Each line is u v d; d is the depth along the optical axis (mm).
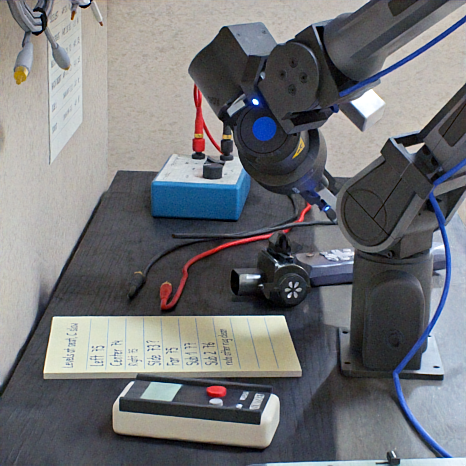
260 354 1051
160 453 885
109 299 1188
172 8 1664
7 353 1082
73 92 1392
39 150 1203
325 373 1029
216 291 1218
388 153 988
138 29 1672
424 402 979
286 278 1158
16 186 1098
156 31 1672
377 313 1013
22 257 1135
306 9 1659
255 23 1125
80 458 875
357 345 1061
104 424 927
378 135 1701
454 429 934
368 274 1038
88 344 1064
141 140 1712
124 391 923
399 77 1680
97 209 1630
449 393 997
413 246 1035
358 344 1060
